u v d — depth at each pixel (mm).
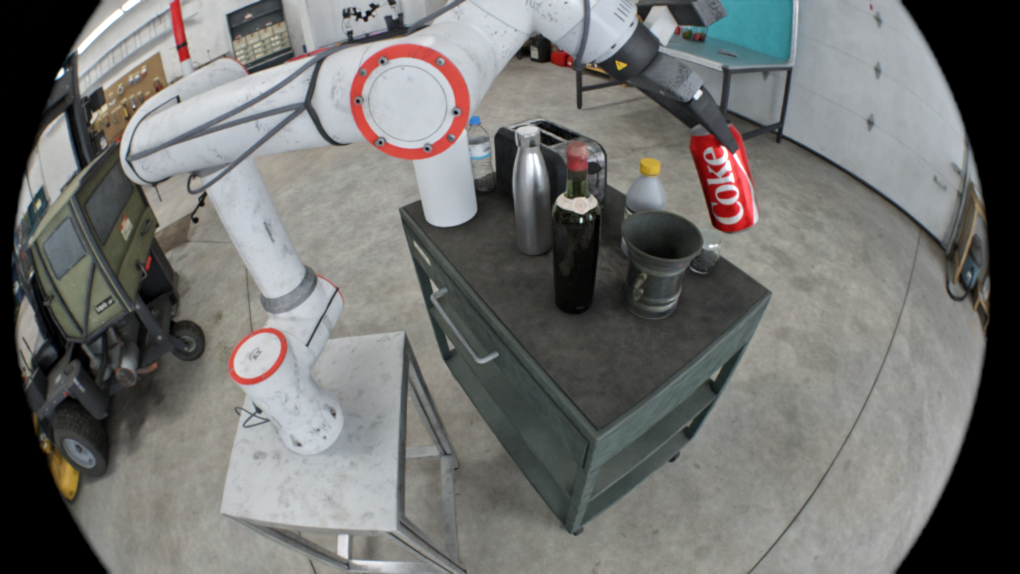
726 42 3002
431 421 1066
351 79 235
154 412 1481
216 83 396
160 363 1734
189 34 3933
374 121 243
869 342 1416
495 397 1021
